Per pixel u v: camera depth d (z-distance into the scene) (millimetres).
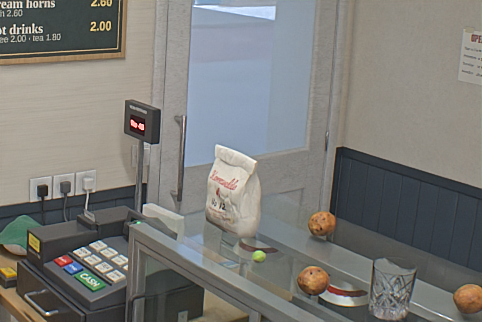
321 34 3312
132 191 2866
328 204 3471
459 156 2947
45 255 2035
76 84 2687
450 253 2978
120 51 2741
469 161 2905
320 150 3410
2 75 2533
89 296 1846
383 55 3276
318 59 3322
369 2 3332
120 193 2838
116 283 1889
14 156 2594
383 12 3268
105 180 2804
